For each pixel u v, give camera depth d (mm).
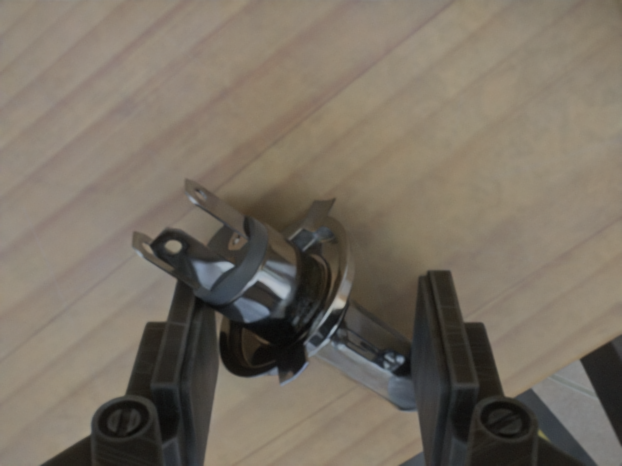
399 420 215
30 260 198
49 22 171
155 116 180
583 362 753
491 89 174
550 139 178
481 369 158
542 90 173
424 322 167
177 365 147
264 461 223
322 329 159
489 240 190
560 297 196
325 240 182
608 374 709
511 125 177
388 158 182
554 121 176
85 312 204
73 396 216
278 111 178
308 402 214
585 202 185
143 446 134
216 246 171
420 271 194
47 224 193
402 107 176
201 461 161
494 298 197
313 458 222
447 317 160
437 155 181
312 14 168
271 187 186
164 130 181
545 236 189
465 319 200
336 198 187
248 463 224
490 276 194
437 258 193
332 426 217
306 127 179
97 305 203
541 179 183
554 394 1100
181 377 146
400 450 219
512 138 178
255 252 159
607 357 724
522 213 186
